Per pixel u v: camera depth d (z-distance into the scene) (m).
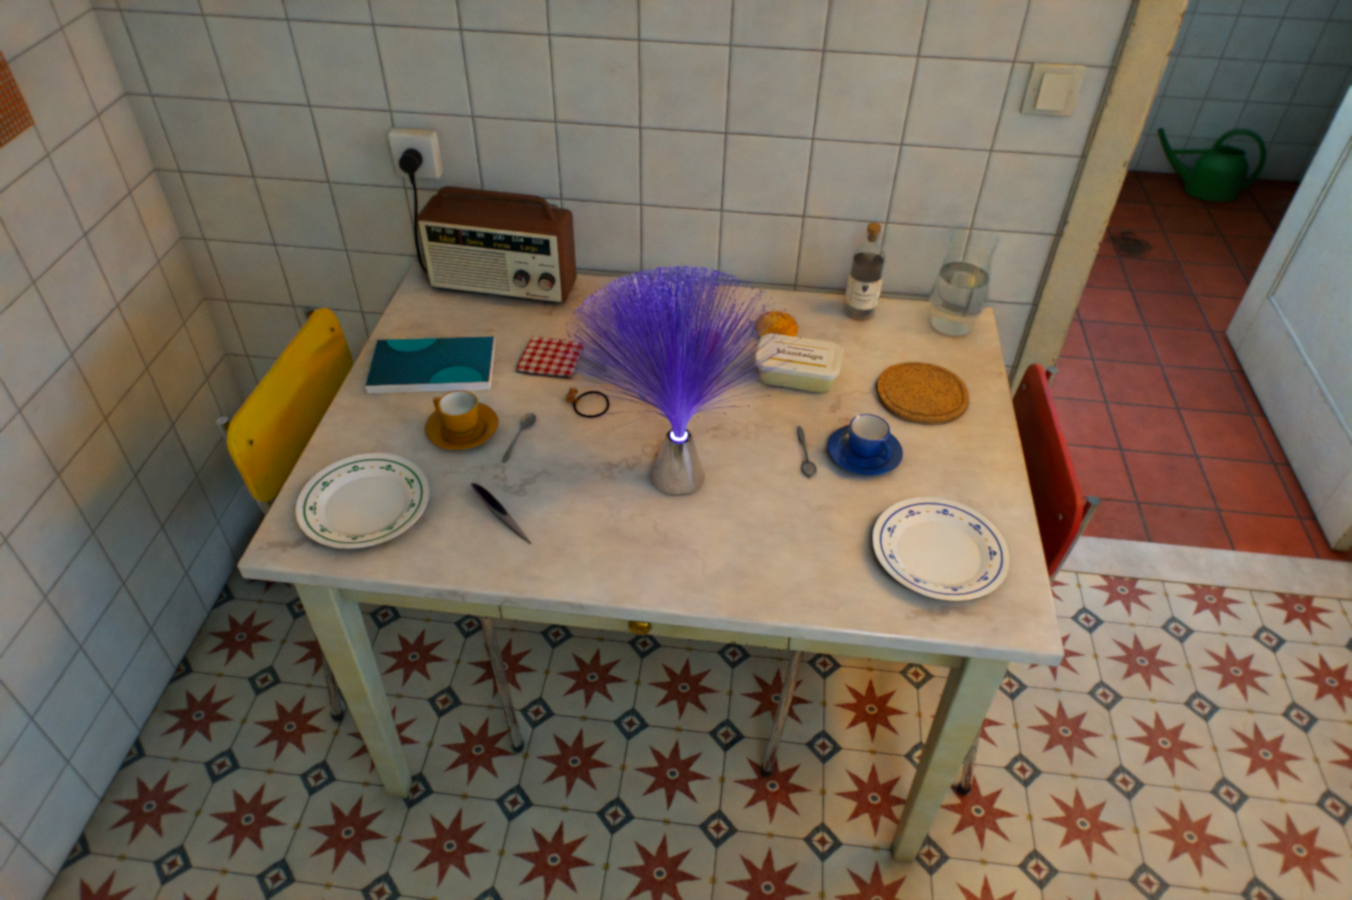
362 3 1.588
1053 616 1.281
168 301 1.941
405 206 1.845
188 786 1.897
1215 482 2.537
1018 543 1.373
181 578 2.078
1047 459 1.499
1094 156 1.598
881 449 1.462
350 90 1.696
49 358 1.629
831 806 1.880
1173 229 3.468
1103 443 2.643
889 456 1.447
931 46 1.522
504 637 2.160
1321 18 3.334
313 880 1.768
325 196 1.852
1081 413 2.733
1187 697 2.065
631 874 1.781
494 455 1.494
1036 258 1.753
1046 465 1.500
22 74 1.514
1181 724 2.017
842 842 1.828
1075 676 2.100
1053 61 1.514
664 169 1.725
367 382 1.595
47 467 1.648
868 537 1.379
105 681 1.856
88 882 1.761
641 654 2.131
